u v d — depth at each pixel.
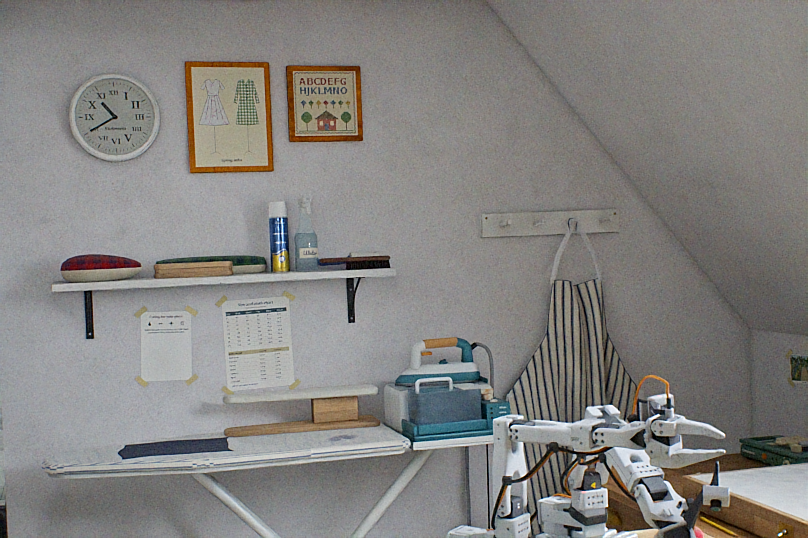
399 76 3.600
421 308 3.639
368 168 3.578
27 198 3.292
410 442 3.291
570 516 1.842
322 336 3.549
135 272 3.260
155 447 3.215
